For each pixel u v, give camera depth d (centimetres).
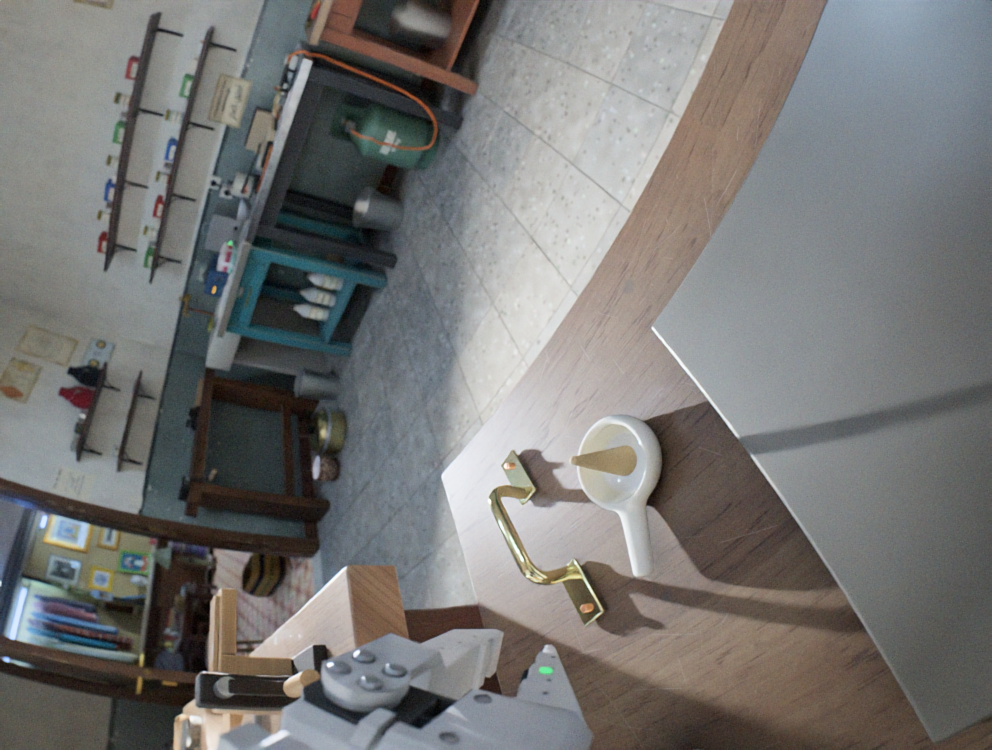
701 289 17.3
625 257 24.5
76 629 428.8
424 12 232.3
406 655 9.8
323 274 278.5
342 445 276.0
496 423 31.2
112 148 290.4
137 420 300.3
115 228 307.4
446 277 219.3
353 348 308.5
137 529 236.2
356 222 297.7
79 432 264.3
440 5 259.6
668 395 19.1
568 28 169.7
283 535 262.8
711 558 13.5
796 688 7.3
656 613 14.5
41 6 244.2
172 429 305.2
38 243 316.2
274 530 264.1
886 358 8.9
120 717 138.4
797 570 9.9
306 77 222.9
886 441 8.0
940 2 7.8
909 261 8.8
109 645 426.8
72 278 332.2
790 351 12.5
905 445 7.4
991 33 6.1
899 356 8.5
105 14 252.1
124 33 258.8
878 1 10.3
